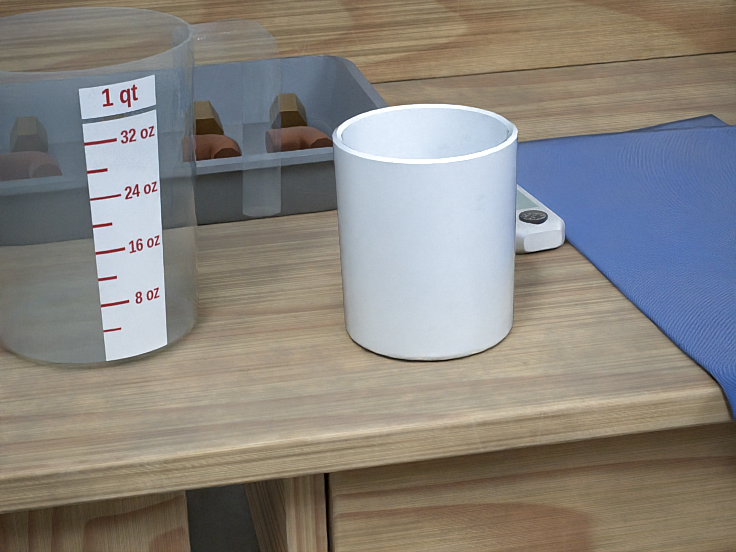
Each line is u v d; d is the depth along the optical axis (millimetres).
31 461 691
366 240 747
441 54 1159
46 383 756
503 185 743
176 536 743
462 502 762
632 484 776
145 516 736
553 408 721
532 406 721
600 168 979
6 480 684
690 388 732
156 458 693
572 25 1169
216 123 1022
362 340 771
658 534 789
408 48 1153
